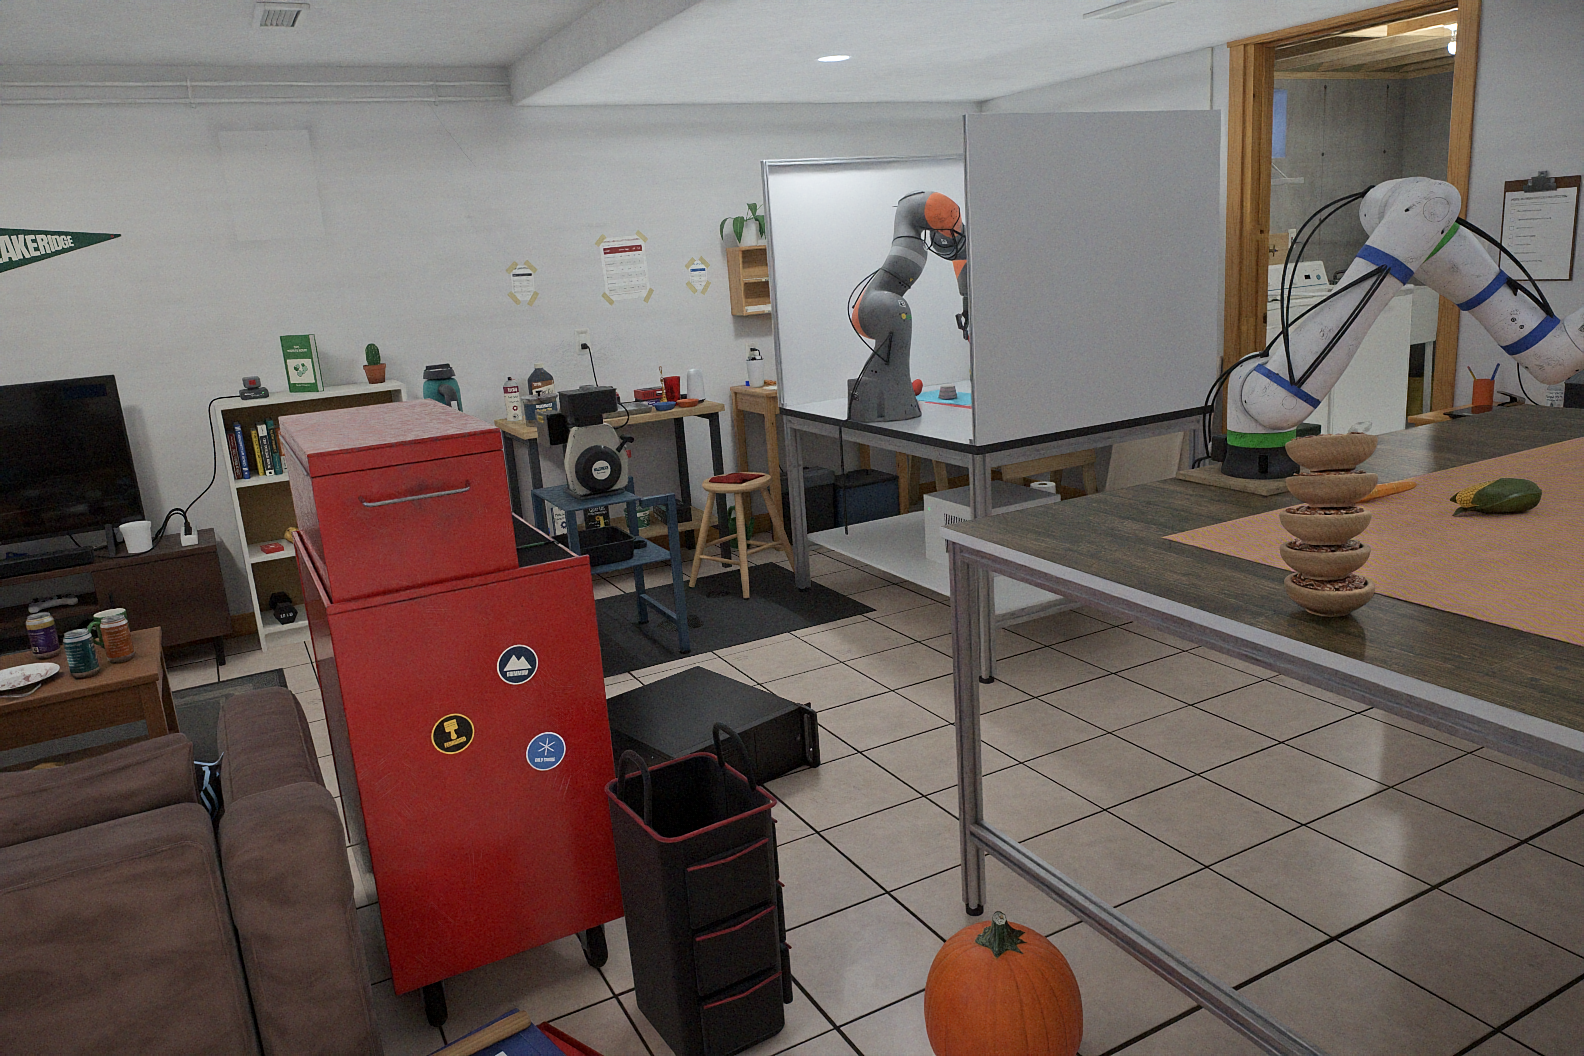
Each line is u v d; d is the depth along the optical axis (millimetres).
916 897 2454
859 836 2722
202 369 4410
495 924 2107
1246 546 1912
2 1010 1512
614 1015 2143
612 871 2204
